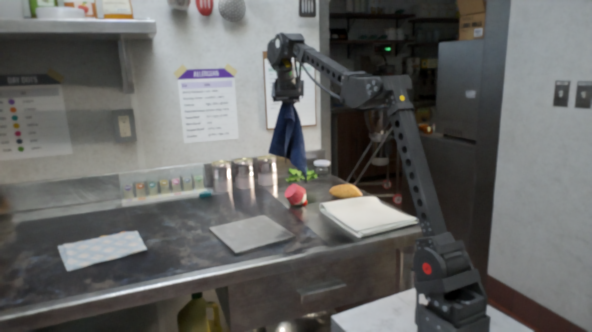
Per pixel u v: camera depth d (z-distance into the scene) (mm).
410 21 5234
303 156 1395
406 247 1180
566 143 1833
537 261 2043
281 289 1035
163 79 1504
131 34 1214
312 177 1517
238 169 1559
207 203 1423
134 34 1217
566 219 1875
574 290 1879
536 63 1924
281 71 1224
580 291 1853
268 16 1596
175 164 1584
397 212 1243
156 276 928
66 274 952
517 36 2001
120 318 1631
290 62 1238
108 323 1618
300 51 1115
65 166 1446
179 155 1582
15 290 889
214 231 1149
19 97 1352
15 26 1066
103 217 1319
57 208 1425
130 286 889
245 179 1566
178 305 1710
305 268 1021
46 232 1210
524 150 2038
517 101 2043
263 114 1671
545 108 1907
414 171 785
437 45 5325
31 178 1415
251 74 1619
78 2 1271
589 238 1786
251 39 1590
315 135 1777
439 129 2775
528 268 2097
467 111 2521
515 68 2032
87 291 874
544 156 1940
